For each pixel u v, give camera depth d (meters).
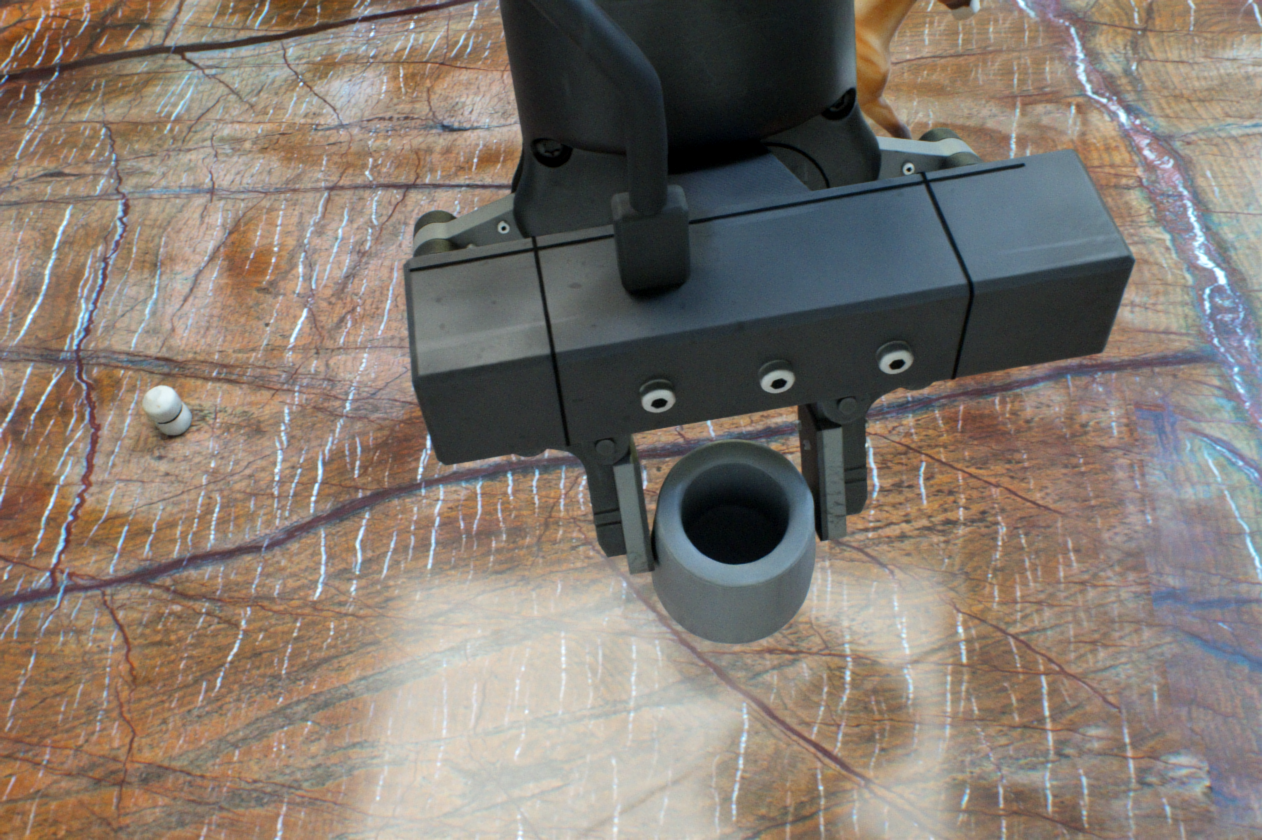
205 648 0.663
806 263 0.227
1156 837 0.537
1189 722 0.560
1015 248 0.226
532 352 0.220
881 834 0.556
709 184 0.256
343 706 0.632
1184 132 0.743
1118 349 0.670
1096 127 0.756
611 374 0.224
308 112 0.882
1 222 0.872
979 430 0.658
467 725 0.615
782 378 0.227
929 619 0.606
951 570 0.618
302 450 0.723
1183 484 0.623
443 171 0.828
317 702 0.635
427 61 0.890
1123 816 0.544
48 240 0.854
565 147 0.287
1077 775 0.556
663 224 0.214
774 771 0.579
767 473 0.340
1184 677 0.571
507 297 0.227
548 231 0.295
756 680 0.604
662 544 0.334
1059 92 0.777
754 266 0.228
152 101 0.916
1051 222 0.229
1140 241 0.706
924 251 0.227
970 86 0.792
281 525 0.697
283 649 0.655
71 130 0.914
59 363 0.791
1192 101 0.755
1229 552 0.600
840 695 0.593
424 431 0.716
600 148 0.267
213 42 0.942
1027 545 0.619
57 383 0.782
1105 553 0.610
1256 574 0.592
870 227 0.231
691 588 0.336
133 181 0.872
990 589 0.609
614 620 0.633
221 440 0.736
